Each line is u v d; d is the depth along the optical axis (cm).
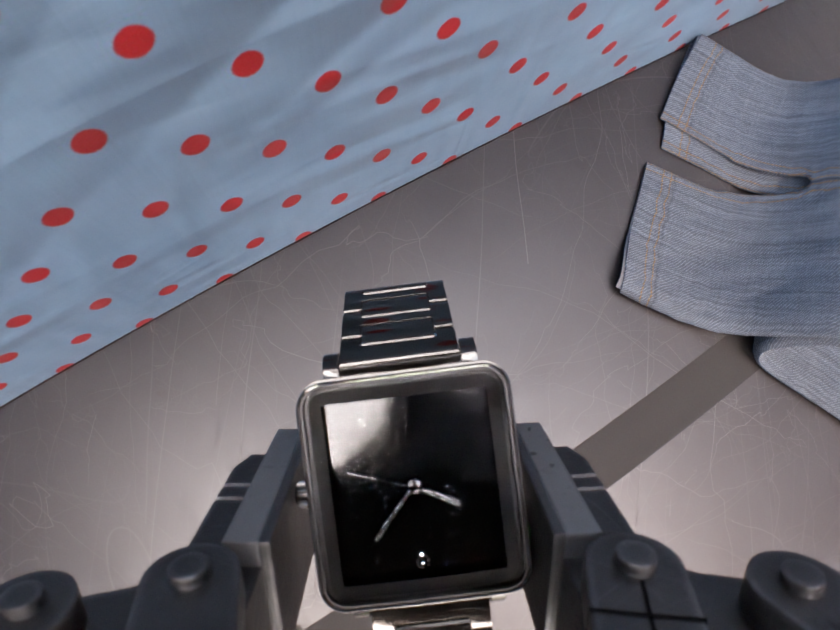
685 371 31.9
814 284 28.1
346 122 21.8
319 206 28.4
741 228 32.8
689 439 31.2
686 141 34.9
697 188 34.1
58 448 27.5
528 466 8.3
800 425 32.1
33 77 11.3
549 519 6.9
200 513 27.7
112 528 27.0
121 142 15.2
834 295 27.0
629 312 32.3
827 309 26.8
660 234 33.1
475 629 8.0
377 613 7.9
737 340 32.7
